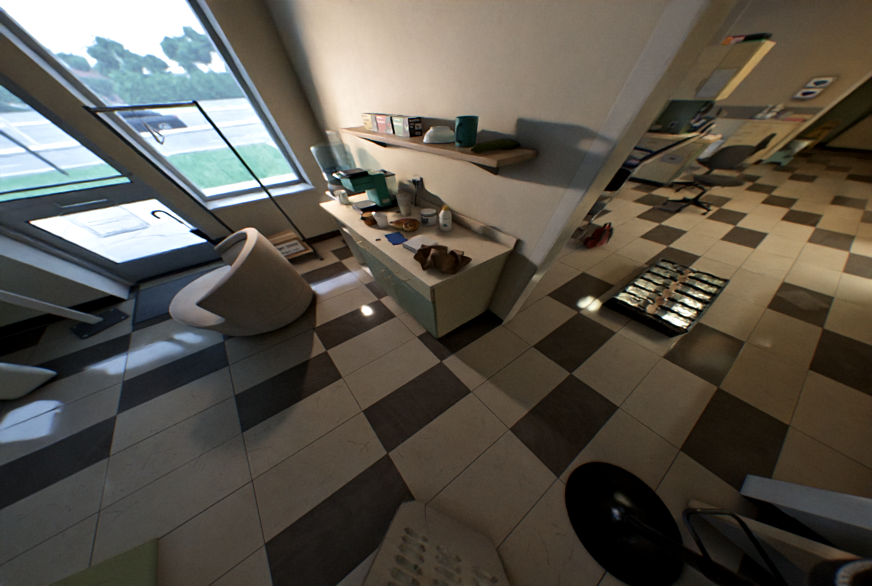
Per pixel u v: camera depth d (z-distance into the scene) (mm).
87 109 1112
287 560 877
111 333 1750
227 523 957
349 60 1082
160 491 1042
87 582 730
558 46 521
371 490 1021
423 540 714
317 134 1910
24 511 1006
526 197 836
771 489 914
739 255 2234
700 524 912
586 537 889
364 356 1530
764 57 3666
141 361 1556
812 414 1189
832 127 4793
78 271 1833
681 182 3516
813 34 3302
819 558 619
